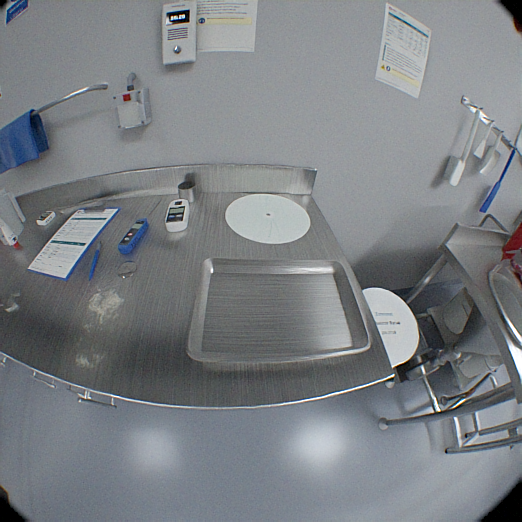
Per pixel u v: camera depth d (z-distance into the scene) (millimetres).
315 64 397
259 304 363
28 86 244
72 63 270
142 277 387
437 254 1097
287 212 587
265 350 301
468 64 250
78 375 221
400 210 800
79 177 559
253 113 508
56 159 481
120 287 363
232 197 635
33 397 593
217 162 615
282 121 530
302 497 498
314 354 285
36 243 430
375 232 896
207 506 448
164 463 598
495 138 440
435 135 517
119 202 600
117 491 393
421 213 817
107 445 584
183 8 238
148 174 574
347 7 245
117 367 250
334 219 823
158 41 311
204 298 360
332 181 690
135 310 331
